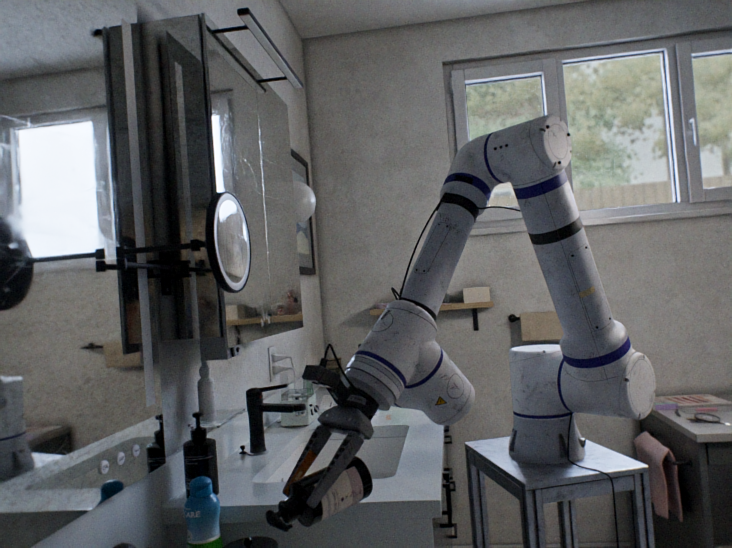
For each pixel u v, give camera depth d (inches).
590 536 105.19
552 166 47.78
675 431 87.38
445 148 109.66
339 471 33.48
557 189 49.08
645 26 105.31
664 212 106.08
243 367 68.13
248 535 46.13
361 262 111.40
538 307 106.99
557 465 57.45
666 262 104.22
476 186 50.82
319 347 107.64
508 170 49.97
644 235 104.78
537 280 107.09
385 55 111.41
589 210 107.81
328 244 112.29
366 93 111.78
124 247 40.66
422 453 56.28
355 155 111.87
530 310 107.17
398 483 48.02
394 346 37.03
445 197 51.16
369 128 111.60
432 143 109.99
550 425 58.91
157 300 49.29
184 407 52.65
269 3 91.79
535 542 52.89
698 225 103.62
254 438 60.42
